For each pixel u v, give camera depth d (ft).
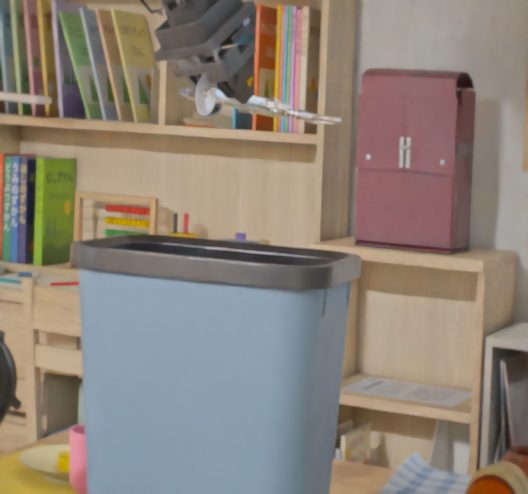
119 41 12.157
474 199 11.573
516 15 11.351
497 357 10.622
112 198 12.569
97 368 4.368
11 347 11.637
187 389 4.262
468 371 11.580
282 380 4.163
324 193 11.458
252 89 4.462
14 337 11.620
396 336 11.845
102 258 4.296
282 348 4.151
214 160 12.533
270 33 11.844
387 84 10.826
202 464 4.265
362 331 11.979
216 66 4.306
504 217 11.468
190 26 4.327
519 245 11.423
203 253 4.819
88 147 13.111
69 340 11.381
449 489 6.179
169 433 4.296
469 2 11.518
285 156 12.225
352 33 11.859
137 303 4.298
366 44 11.931
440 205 10.699
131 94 12.134
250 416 4.197
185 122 12.085
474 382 10.509
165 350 4.278
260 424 4.188
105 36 12.269
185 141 12.654
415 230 10.796
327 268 4.165
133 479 4.354
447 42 11.615
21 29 12.721
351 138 12.029
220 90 4.415
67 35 12.404
